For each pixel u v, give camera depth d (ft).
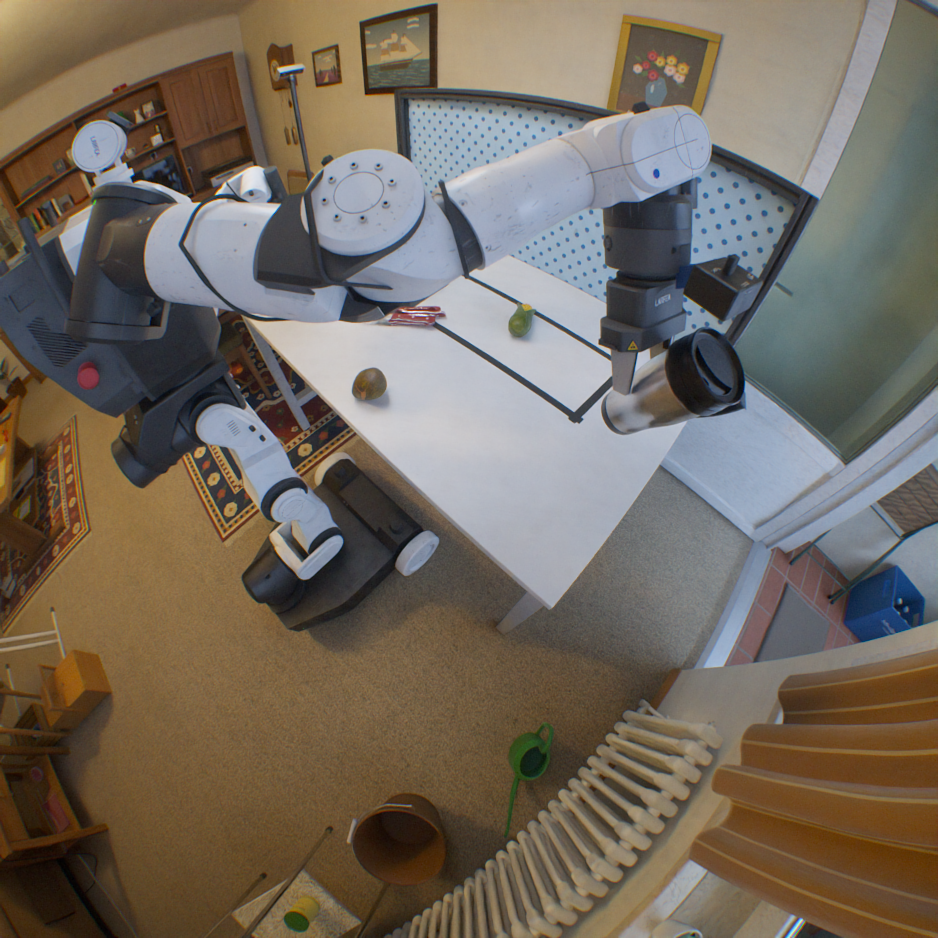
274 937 1.325
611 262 0.996
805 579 4.600
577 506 2.313
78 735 2.627
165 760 2.885
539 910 1.390
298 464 5.443
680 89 2.457
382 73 4.587
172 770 2.833
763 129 2.199
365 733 3.556
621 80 2.793
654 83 2.586
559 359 3.040
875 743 0.636
